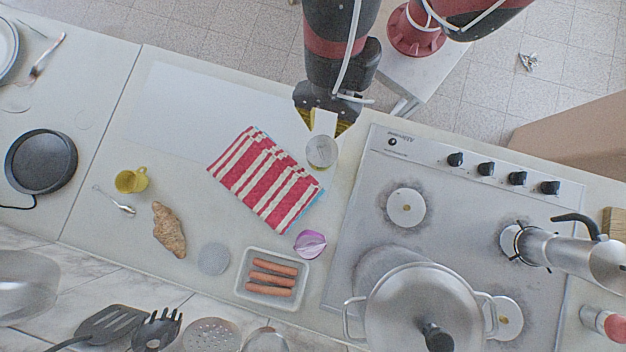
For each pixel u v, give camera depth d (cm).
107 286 49.9
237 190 57.8
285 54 163.3
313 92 37.6
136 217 61.1
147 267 59.4
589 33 161.4
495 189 60.0
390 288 38.3
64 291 45.1
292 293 57.6
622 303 56.4
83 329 36.2
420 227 59.0
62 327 37.0
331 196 60.9
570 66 158.5
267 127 63.4
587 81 156.9
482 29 43.4
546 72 158.3
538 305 56.3
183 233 60.3
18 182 61.4
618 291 38.7
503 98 156.4
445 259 58.0
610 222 57.2
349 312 56.8
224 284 58.5
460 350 36.3
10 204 62.1
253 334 38.2
